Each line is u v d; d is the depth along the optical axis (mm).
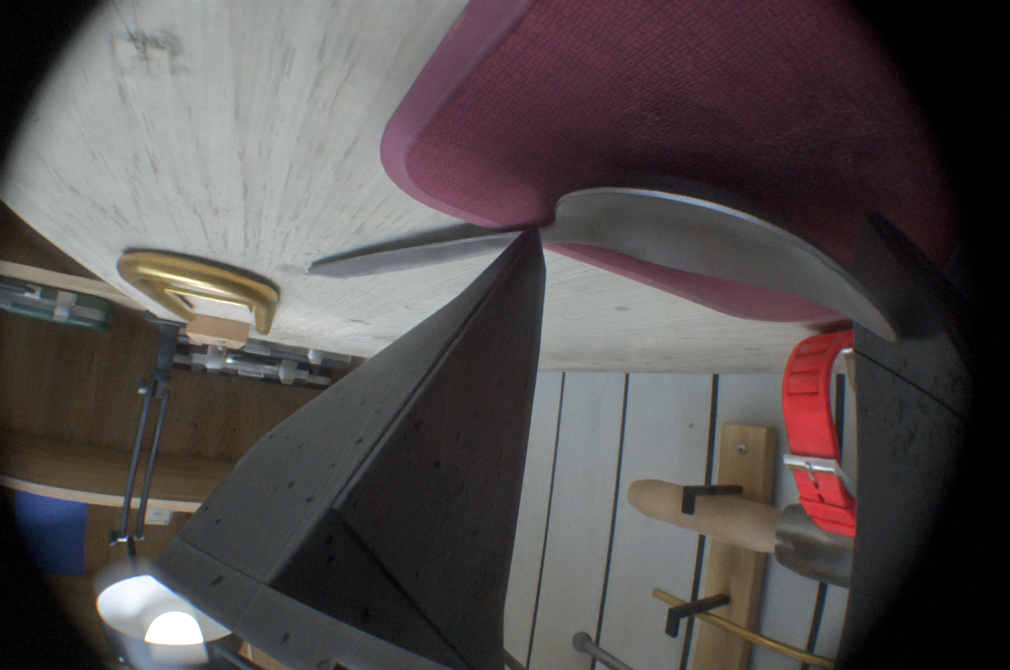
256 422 1160
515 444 88
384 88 66
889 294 57
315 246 153
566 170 77
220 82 67
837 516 140
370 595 53
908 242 56
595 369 437
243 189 111
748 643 270
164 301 271
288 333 499
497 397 79
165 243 173
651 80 52
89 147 92
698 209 75
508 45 50
